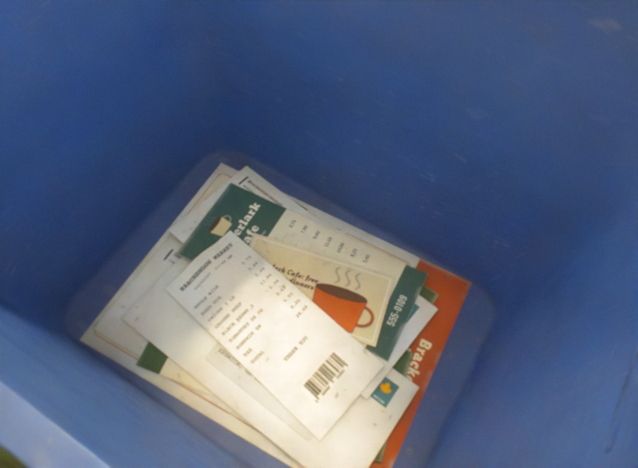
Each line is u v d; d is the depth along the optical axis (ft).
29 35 1.059
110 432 0.580
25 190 1.224
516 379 1.064
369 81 1.256
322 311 1.509
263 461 1.343
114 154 1.422
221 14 1.369
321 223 1.674
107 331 1.484
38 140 1.192
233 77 1.534
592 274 0.999
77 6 1.122
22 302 1.306
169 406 1.398
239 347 1.459
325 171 1.621
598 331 0.819
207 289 1.534
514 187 1.248
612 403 0.652
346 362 1.444
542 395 0.884
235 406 1.391
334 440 1.357
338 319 1.505
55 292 1.462
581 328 0.893
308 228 1.658
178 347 1.462
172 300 1.528
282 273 1.571
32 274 1.358
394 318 1.518
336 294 1.545
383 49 1.165
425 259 1.638
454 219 1.451
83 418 0.555
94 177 1.397
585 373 0.776
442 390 1.445
